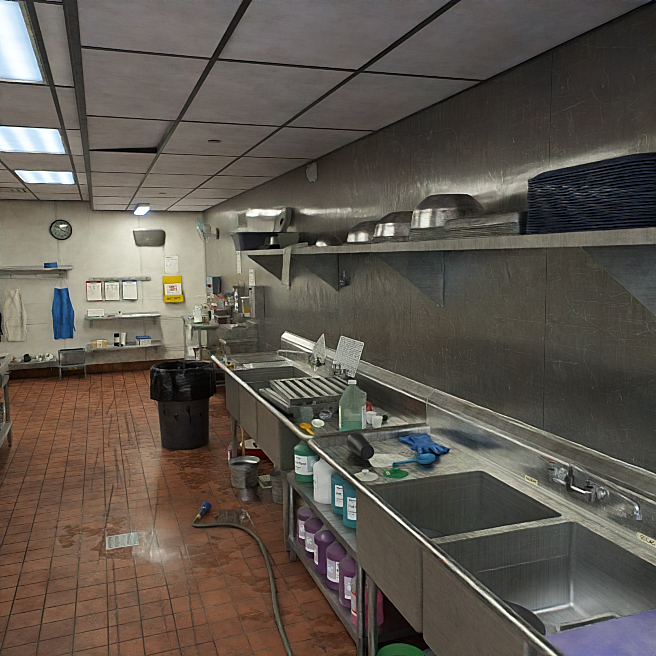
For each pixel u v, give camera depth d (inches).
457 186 128.16
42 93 143.49
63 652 123.47
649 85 83.61
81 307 412.29
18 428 286.32
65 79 132.51
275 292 265.65
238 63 103.55
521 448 109.61
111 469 227.99
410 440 134.17
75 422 294.50
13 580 151.35
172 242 426.51
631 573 85.07
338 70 108.04
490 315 119.72
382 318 165.76
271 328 275.27
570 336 99.72
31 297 402.30
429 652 112.70
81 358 415.43
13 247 396.25
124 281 417.92
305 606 137.02
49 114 164.07
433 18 85.25
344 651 121.53
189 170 229.22
